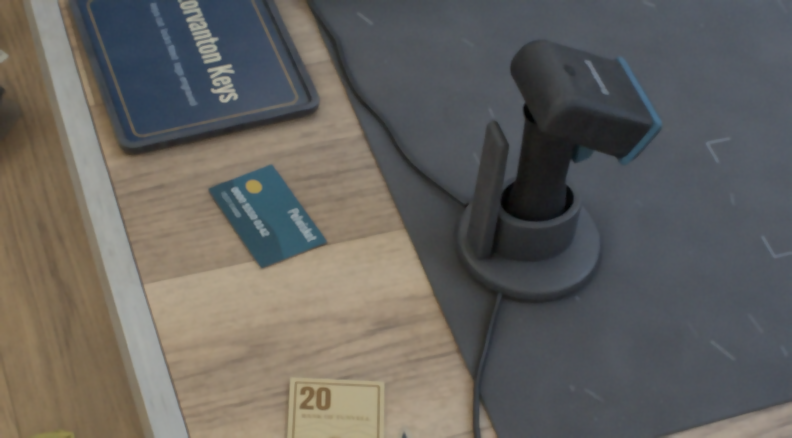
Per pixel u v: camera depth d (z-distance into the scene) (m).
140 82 1.339
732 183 1.314
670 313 1.227
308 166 1.301
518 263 1.230
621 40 1.410
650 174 1.314
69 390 1.486
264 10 1.401
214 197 1.272
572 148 1.176
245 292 1.219
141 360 1.174
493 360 1.190
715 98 1.373
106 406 1.478
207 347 1.185
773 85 1.388
